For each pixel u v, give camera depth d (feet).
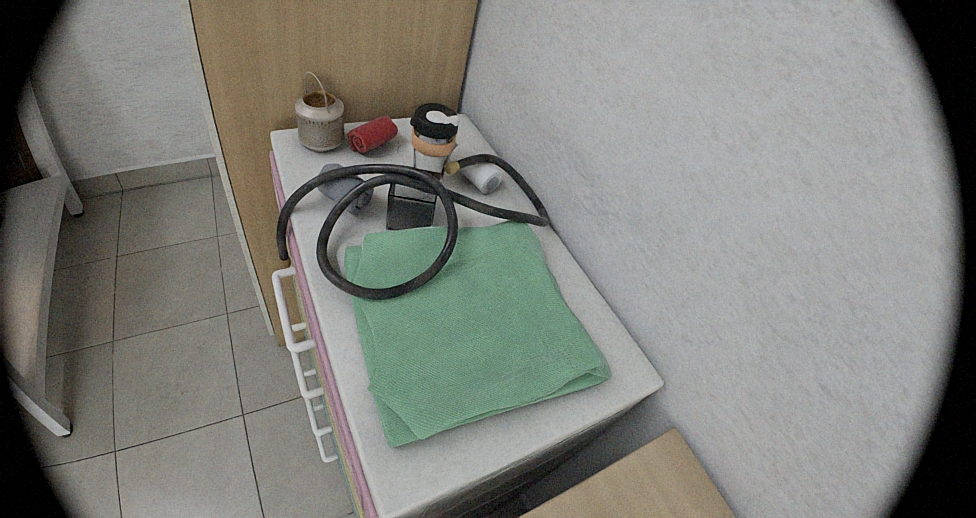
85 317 4.427
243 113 2.661
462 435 1.680
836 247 1.286
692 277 1.843
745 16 1.378
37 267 3.863
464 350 1.872
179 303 4.844
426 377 1.761
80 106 4.684
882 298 1.178
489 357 1.871
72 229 5.124
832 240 1.294
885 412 1.201
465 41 3.003
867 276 1.212
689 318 1.901
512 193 2.753
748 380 1.681
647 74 1.818
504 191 2.749
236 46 2.338
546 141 2.562
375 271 2.051
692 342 1.911
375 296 1.925
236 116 2.652
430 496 1.511
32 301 3.617
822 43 1.180
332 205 2.355
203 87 2.422
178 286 4.984
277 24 2.357
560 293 2.231
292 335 2.114
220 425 4.091
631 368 2.053
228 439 4.024
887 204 1.120
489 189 2.644
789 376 1.514
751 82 1.424
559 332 1.954
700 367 1.895
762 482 1.684
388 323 1.910
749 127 1.472
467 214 2.533
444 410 1.615
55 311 4.359
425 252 2.157
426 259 2.145
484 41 2.930
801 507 1.524
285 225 2.277
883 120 1.078
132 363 4.253
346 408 1.663
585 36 2.089
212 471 3.797
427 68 3.034
